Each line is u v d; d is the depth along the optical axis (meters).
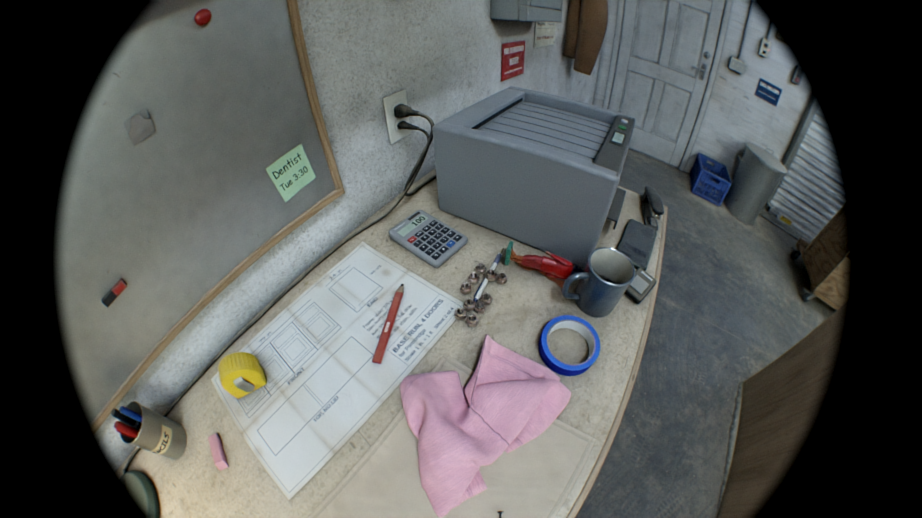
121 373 0.257
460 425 0.352
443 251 0.584
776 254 1.491
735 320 1.188
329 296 0.537
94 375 0.209
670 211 1.844
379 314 0.507
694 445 0.821
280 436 0.355
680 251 1.570
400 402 0.402
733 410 0.868
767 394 0.709
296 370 0.433
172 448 0.282
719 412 0.885
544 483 0.310
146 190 0.250
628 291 0.493
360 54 0.463
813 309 1.096
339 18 0.385
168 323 0.334
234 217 0.396
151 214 0.268
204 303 0.386
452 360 0.445
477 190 0.585
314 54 0.390
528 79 1.097
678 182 2.125
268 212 0.450
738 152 1.760
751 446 0.642
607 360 0.425
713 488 0.662
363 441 0.361
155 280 0.299
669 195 1.984
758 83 1.266
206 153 0.313
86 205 0.174
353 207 0.638
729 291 1.324
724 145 1.829
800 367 0.569
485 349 0.422
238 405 0.382
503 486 0.313
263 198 0.431
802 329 1.027
